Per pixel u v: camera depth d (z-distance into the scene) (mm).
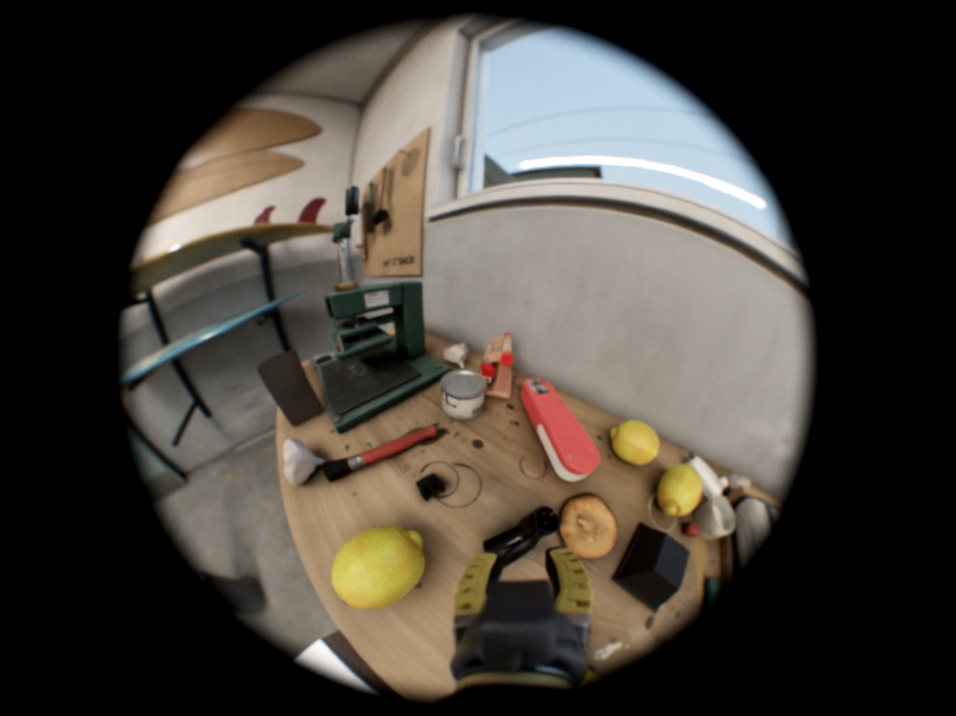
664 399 210
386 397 299
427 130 268
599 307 265
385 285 301
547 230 270
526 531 108
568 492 173
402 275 662
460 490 185
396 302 332
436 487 186
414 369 378
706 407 137
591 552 89
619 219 172
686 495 72
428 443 246
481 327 484
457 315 530
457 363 441
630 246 182
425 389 362
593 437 253
